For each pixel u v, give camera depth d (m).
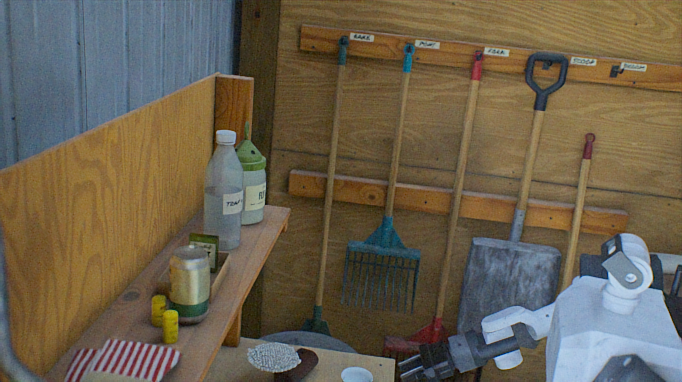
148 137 1.176
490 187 2.409
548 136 2.330
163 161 1.269
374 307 2.609
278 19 2.303
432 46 2.237
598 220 2.346
